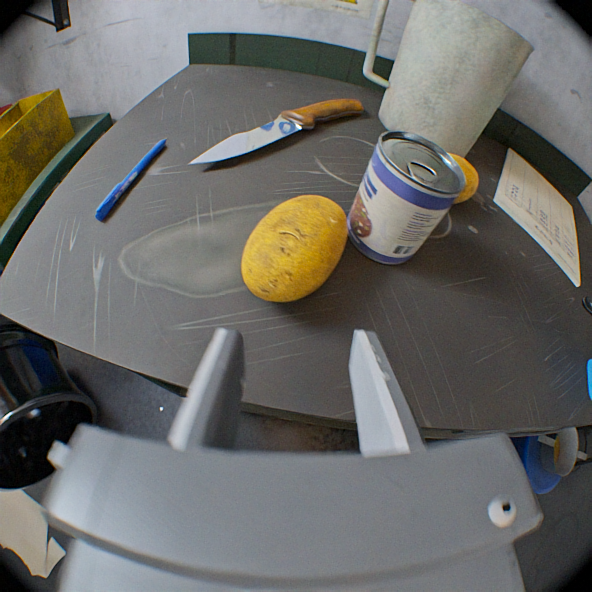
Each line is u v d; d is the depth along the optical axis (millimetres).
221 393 76
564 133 375
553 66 257
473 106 272
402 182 178
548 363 238
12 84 382
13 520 496
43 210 241
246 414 933
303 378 205
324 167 313
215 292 226
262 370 203
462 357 228
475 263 281
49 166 435
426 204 184
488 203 343
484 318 250
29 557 428
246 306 224
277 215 198
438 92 276
